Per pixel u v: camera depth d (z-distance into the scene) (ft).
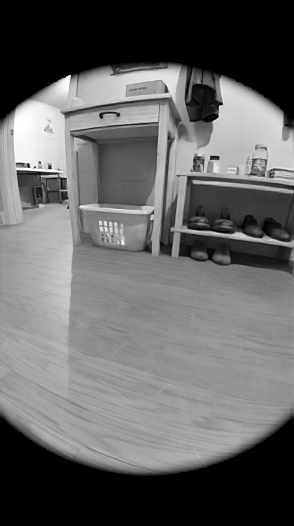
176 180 3.831
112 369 1.236
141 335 1.556
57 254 3.299
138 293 2.183
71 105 2.879
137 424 0.911
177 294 2.202
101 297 2.069
